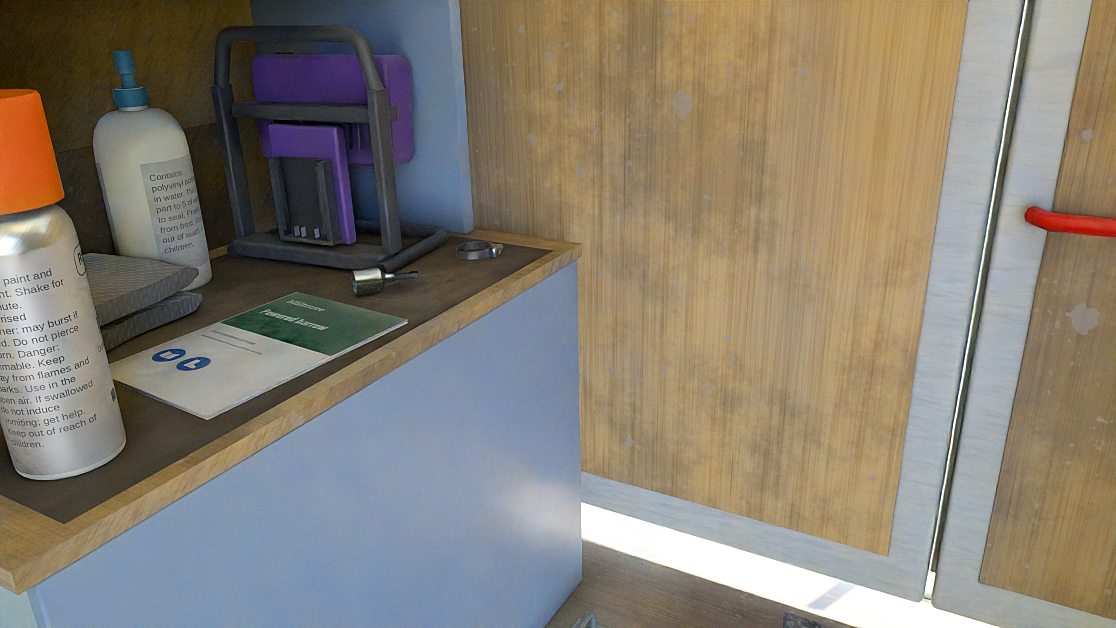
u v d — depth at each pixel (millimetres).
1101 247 806
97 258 811
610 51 984
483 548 900
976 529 963
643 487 1176
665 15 938
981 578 977
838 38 859
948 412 935
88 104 945
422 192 1038
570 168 1063
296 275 901
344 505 689
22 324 497
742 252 987
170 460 556
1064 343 850
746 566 1193
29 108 477
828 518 1049
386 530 744
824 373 988
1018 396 889
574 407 1041
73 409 526
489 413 866
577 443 1066
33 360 506
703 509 1142
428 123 998
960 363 912
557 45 1015
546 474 1003
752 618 1076
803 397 1011
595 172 1047
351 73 884
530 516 984
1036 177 816
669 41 946
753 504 1097
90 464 542
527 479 963
